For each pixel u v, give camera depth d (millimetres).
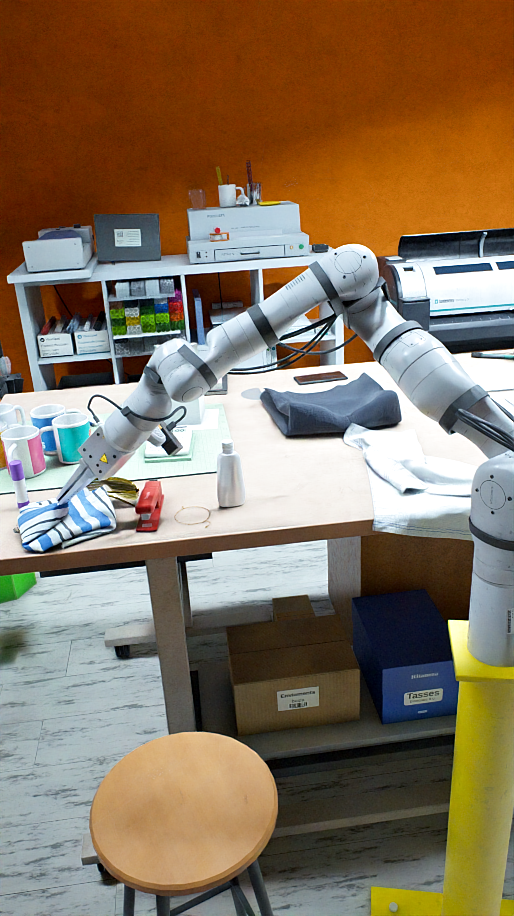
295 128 3612
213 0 3349
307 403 1728
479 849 1239
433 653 1717
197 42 3409
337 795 1918
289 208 3312
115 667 2445
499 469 971
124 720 2214
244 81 3499
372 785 1942
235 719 1790
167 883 1051
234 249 3215
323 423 1698
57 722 2222
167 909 1128
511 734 1135
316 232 3826
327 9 3422
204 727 1771
